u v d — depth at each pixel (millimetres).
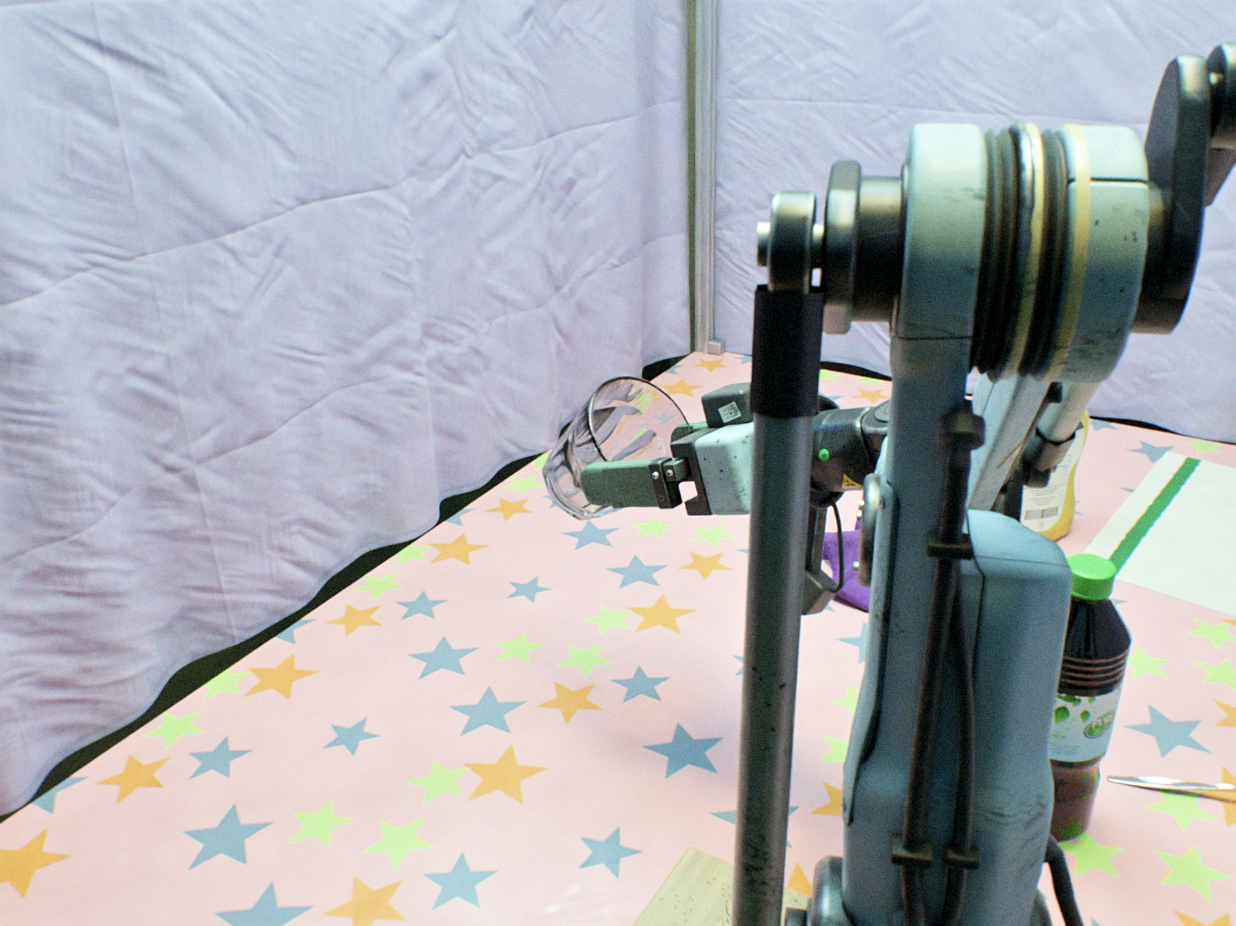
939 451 287
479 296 1123
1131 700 835
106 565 791
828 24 1297
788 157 1383
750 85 1363
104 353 773
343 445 1011
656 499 678
